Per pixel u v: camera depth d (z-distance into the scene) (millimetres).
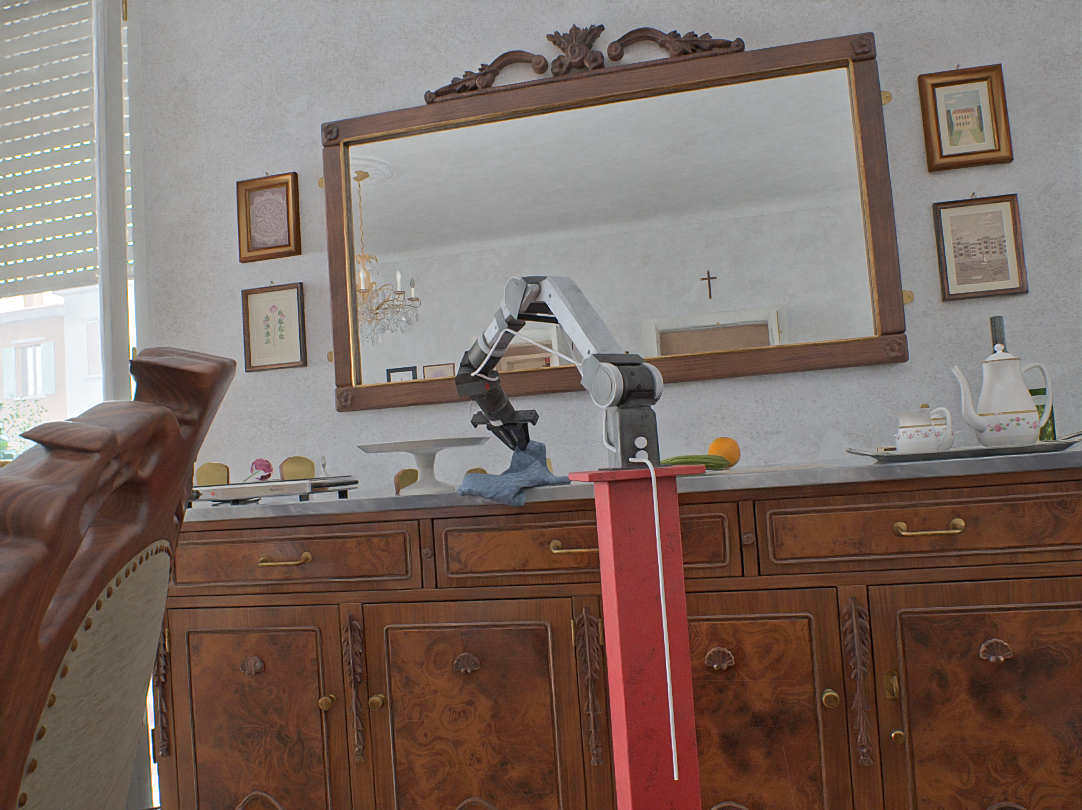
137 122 2465
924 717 1458
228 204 2383
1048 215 1903
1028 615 1428
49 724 429
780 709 1514
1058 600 1422
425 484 1795
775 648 1520
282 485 1791
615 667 1170
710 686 1543
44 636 413
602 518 1196
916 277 1963
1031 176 1914
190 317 2395
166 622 1808
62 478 410
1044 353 1894
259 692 1747
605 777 1583
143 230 2444
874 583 1491
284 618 1745
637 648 1136
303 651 1728
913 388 1955
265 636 1749
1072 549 1417
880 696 1480
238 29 2401
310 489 1781
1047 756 1411
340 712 1708
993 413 1569
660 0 2127
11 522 383
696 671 1550
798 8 2049
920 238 1965
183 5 2447
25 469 410
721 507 1556
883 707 1478
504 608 1640
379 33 2299
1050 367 1890
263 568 1756
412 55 2274
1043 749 1413
